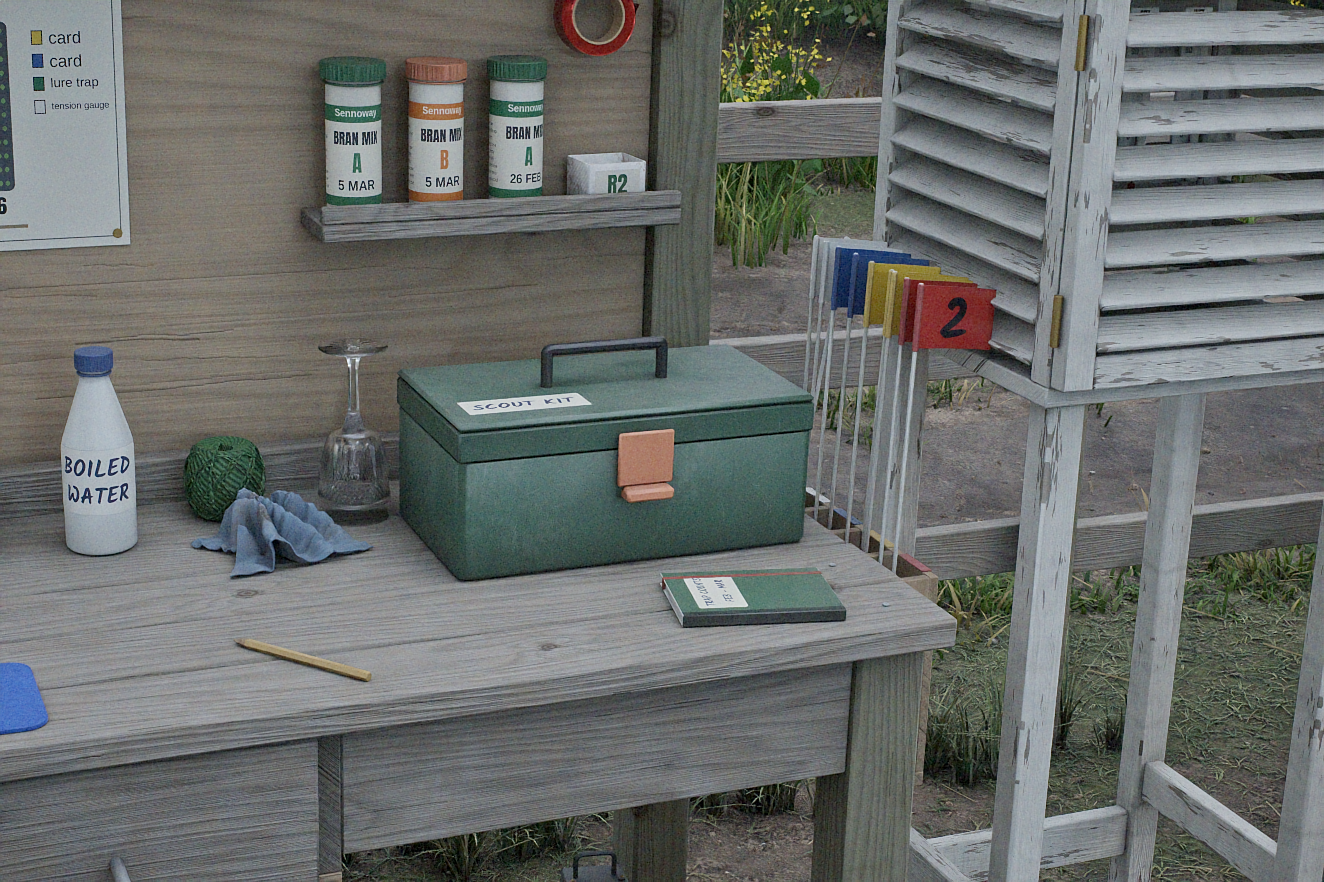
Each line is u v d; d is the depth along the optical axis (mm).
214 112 2130
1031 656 2185
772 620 1942
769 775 1989
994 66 2149
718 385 2121
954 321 2147
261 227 2182
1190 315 2117
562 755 1896
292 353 2234
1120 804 2732
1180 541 2608
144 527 2125
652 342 2121
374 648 1861
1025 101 2067
